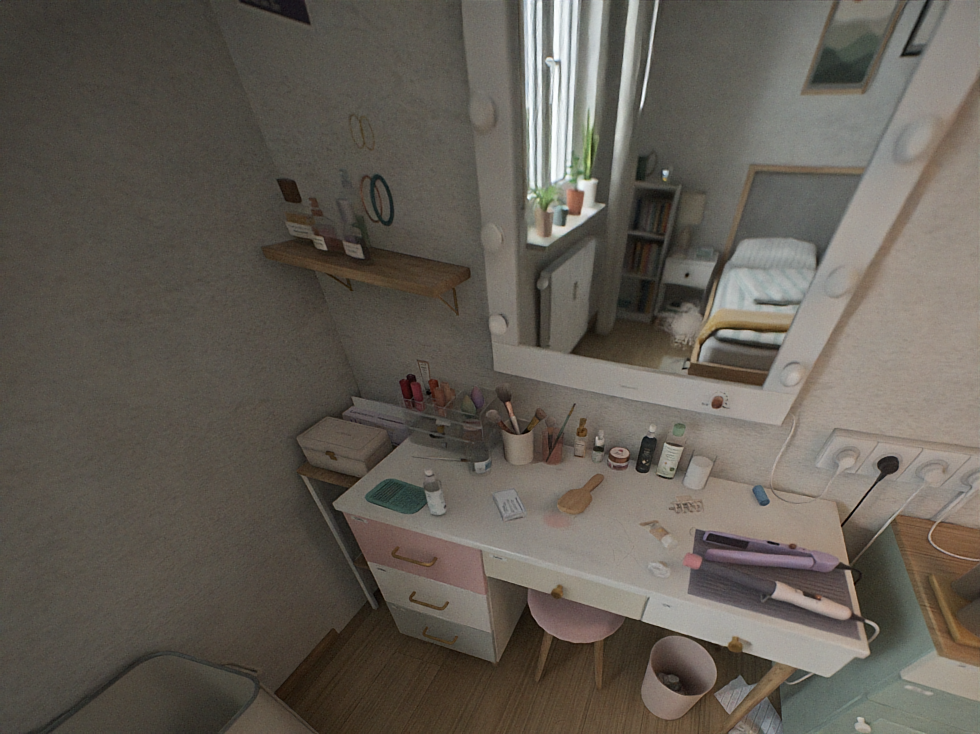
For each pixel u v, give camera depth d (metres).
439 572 1.106
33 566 0.812
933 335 0.857
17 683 0.845
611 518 1.033
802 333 0.869
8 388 0.736
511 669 1.552
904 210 0.759
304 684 1.483
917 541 1.031
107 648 0.947
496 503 1.025
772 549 0.955
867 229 0.751
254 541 1.177
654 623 0.968
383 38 0.819
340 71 0.869
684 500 1.062
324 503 1.287
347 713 1.421
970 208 0.742
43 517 0.805
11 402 0.742
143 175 0.824
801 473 1.118
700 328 0.922
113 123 0.784
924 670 0.891
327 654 1.562
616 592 0.930
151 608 0.996
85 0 0.745
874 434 0.996
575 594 0.985
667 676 1.509
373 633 1.629
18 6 0.693
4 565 0.783
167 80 0.836
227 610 1.164
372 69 0.850
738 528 1.032
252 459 1.110
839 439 0.988
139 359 0.864
